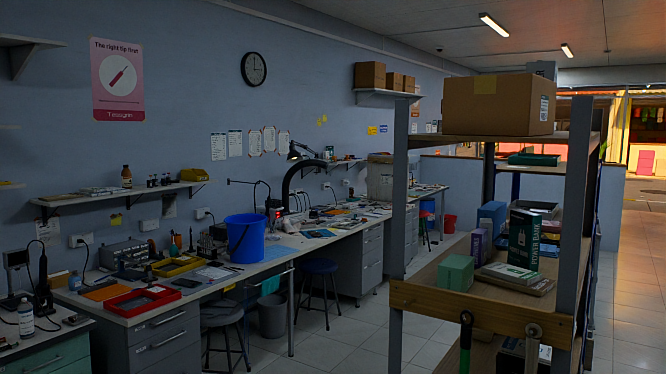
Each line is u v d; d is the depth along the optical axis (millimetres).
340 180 5059
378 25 5078
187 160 3212
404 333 3552
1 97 2212
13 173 2282
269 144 3964
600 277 4872
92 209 2647
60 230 2501
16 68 2202
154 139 2968
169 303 2184
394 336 1100
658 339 3483
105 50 2639
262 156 3898
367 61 4988
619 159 8563
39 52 2341
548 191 6180
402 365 3085
